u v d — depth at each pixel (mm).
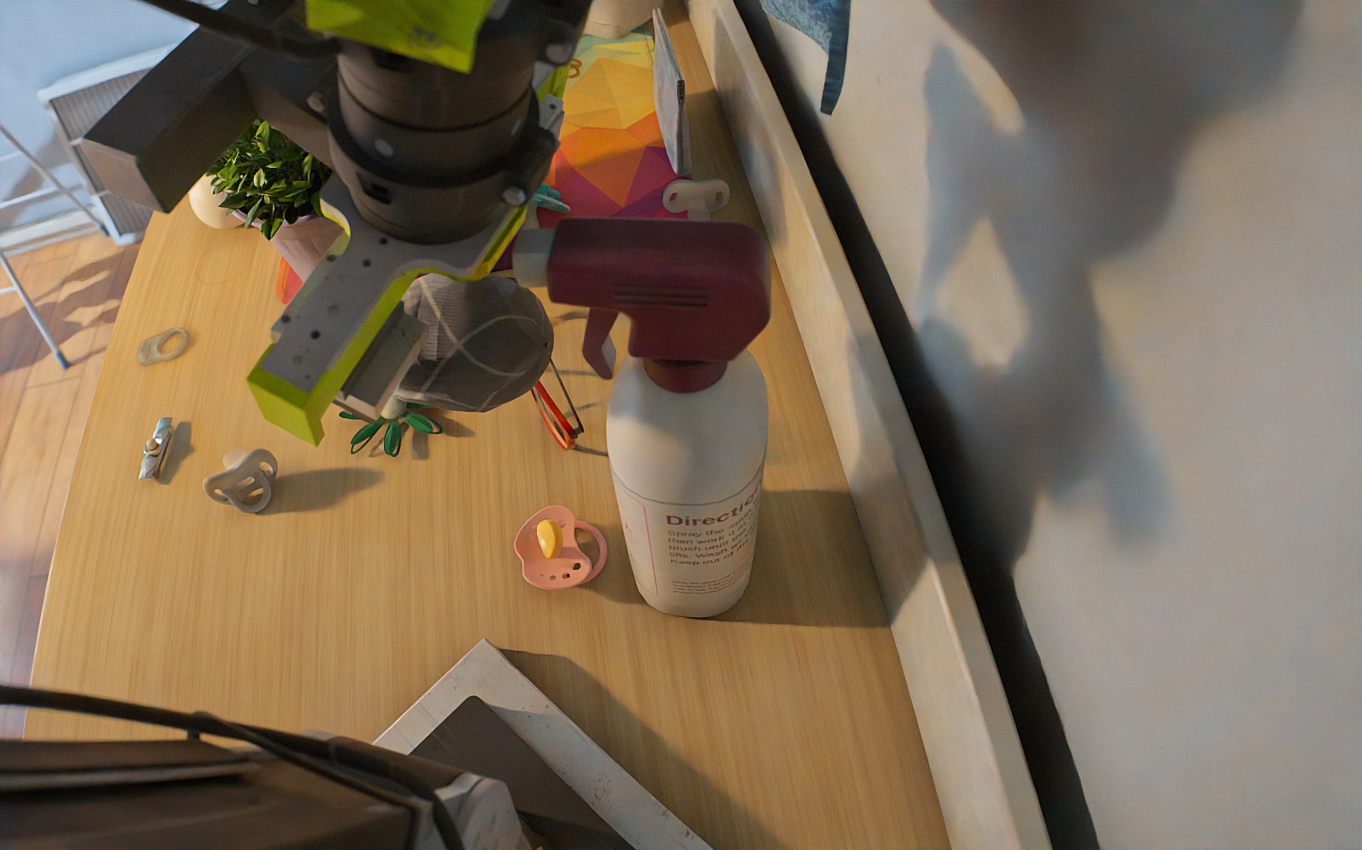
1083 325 260
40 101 1632
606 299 257
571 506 469
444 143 208
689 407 296
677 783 382
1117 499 254
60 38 1518
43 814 104
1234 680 198
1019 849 279
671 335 270
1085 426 269
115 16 1522
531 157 232
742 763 386
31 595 1381
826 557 447
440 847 207
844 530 456
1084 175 242
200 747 174
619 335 538
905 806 371
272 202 442
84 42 1548
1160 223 208
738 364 313
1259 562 186
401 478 482
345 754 193
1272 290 169
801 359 523
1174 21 181
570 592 440
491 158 226
